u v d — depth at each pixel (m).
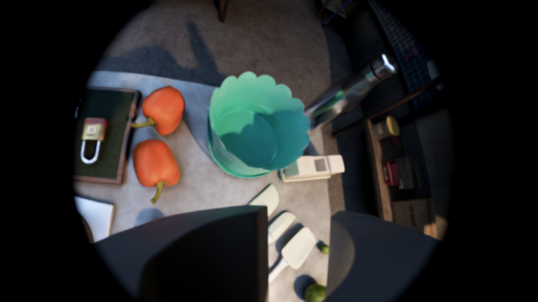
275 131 0.436
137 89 0.340
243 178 0.385
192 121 0.372
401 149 1.116
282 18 1.471
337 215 0.063
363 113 1.544
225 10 1.099
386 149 1.036
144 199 0.301
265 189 0.399
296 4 1.638
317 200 0.447
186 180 0.339
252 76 0.320
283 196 0.412
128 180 0.297
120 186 0.289
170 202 0.318
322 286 0.355
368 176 1.370
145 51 0.913
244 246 0.061
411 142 1.130
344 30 1.786
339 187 1.217
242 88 0.345
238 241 0.058
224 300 0.052
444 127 0.915
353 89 0.318
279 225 0.376
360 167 1.357
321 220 0.437
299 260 0.371
